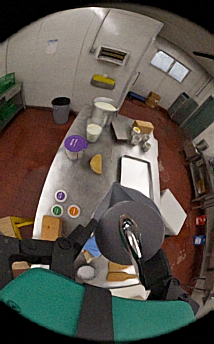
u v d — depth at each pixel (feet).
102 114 2.374
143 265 0.214
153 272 0.202
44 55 2.243
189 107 8.889
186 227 5.610
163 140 8.642
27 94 4.424
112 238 0.296
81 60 3.103
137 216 0.311
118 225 0.306
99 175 2.173
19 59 1.629
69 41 1.855
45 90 4.522
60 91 4.784
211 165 5.967
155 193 2.437
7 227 1.240
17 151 4.194
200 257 4.606
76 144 1.866
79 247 0.181
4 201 3.029
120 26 1.196
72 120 6.269
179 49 3.885
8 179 3.499
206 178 7.093
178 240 5.012
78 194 1.875
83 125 2.622
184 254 4.650
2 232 1.118
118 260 0.271
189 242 5.162
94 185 2.050
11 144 4.164
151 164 2.656
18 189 3.576
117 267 1.431
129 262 0.265
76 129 2.492
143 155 2.836
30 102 5.112
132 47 2.356
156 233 0.288
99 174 2.156
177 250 4.680
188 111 9.415
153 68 7.435
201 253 4.754
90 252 1.173
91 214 1.797
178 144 9.496
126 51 2.432
